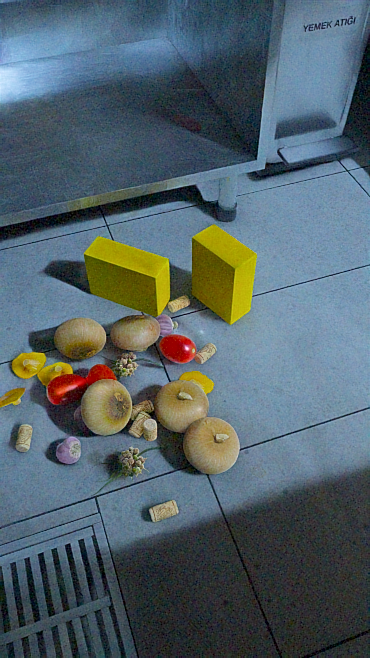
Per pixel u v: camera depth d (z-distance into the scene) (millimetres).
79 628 782
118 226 1296
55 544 852
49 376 1030
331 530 863
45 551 846
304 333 1100
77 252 1244
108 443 956
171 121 1263
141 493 901
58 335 1009
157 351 1077
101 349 1048
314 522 871
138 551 845
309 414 989
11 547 850
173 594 808
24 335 1101
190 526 868
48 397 972
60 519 876
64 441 926
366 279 1189
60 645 822
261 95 1075
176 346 1022
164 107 1299
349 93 1308
